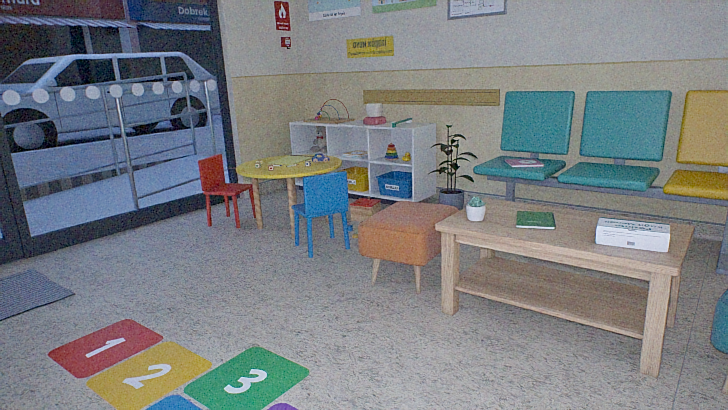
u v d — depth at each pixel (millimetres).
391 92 4084
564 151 3248
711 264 2624
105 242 3383
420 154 3752
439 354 1919
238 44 4106
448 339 2019
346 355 1938
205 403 1695
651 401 1614
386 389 1726
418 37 3832
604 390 1675
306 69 4628
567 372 1778
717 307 1560
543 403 1624
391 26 3956
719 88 2768
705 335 1975
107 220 3510
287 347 2012
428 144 3828
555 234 1931
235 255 3039
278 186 4674
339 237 3278
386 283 2559
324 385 1762
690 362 1808
